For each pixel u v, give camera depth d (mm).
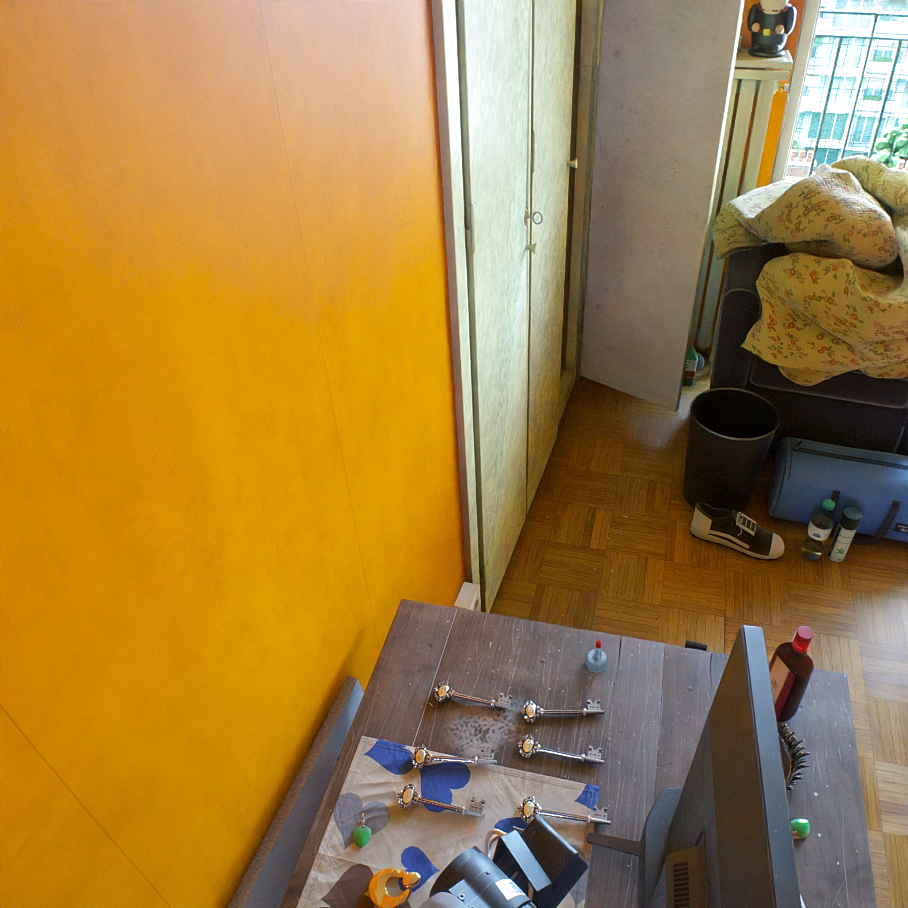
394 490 1263
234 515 807
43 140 493
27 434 526
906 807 1659
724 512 2301
